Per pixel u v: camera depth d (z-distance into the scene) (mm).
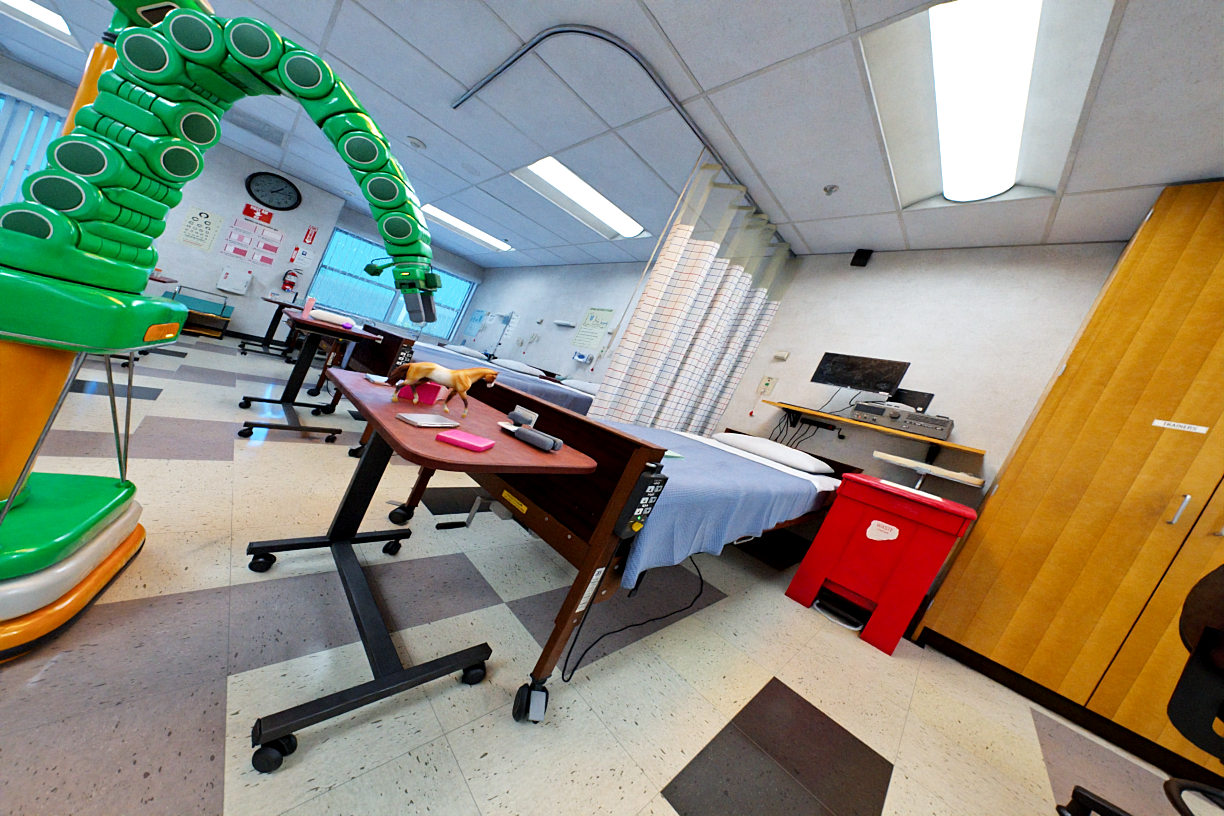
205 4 722
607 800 691
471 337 6568
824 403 2647
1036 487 1535
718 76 1632
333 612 944
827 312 2799
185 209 4205
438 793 632
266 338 4334
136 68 601
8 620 644
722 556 2016
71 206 616
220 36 598
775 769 848
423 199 4196
